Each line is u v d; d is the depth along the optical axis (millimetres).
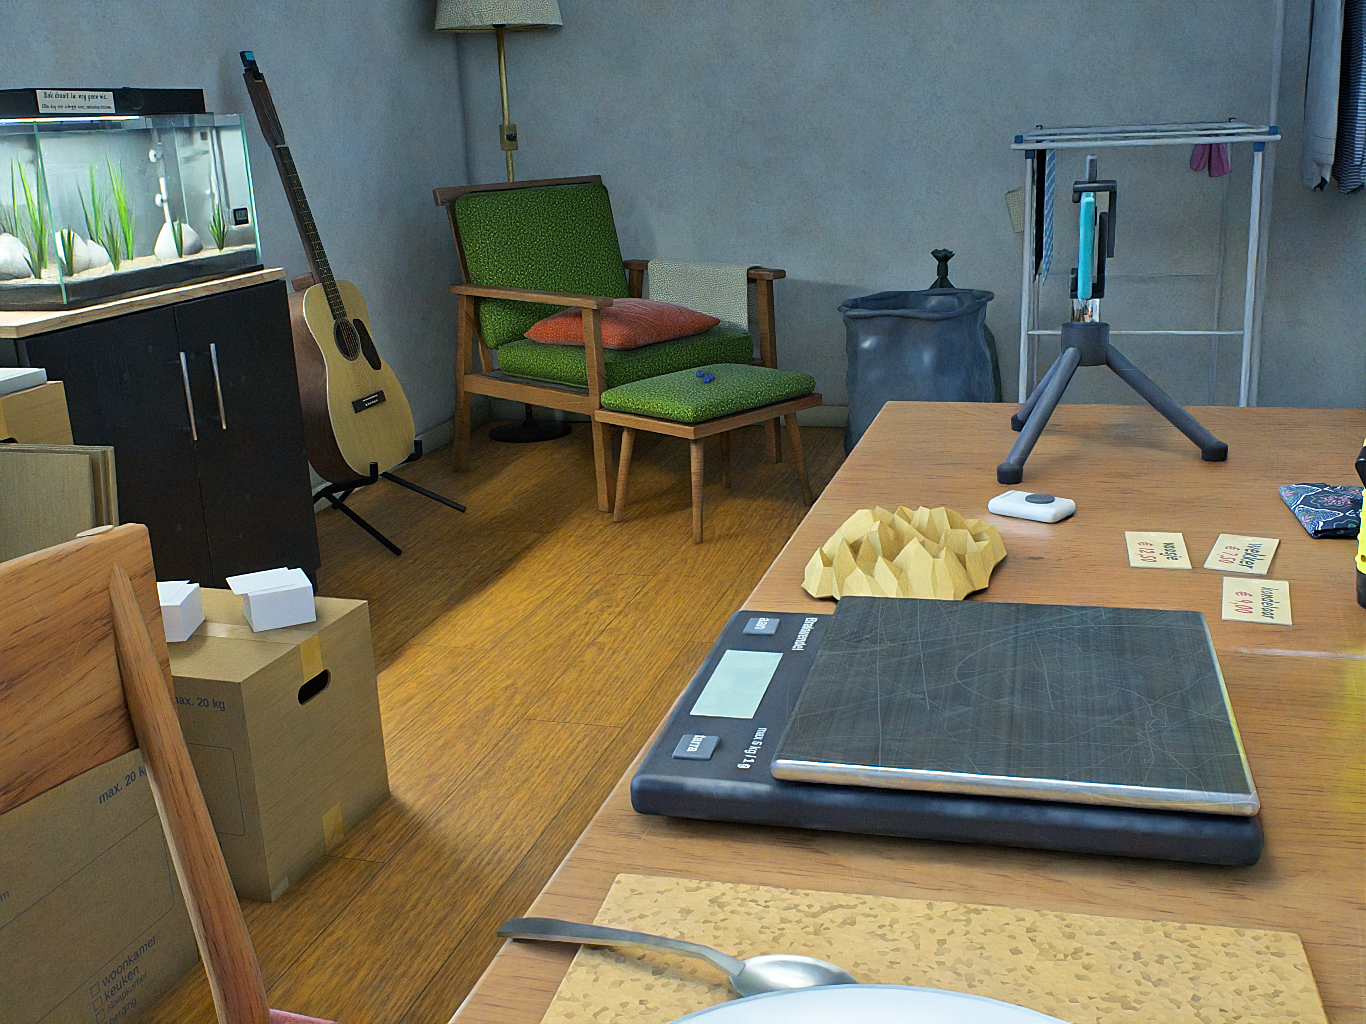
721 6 4286
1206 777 508
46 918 1511
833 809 532
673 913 490
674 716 606
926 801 524
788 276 4467
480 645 2799
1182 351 4192
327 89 3804
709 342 3892
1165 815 505
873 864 522
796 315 4496
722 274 4060
